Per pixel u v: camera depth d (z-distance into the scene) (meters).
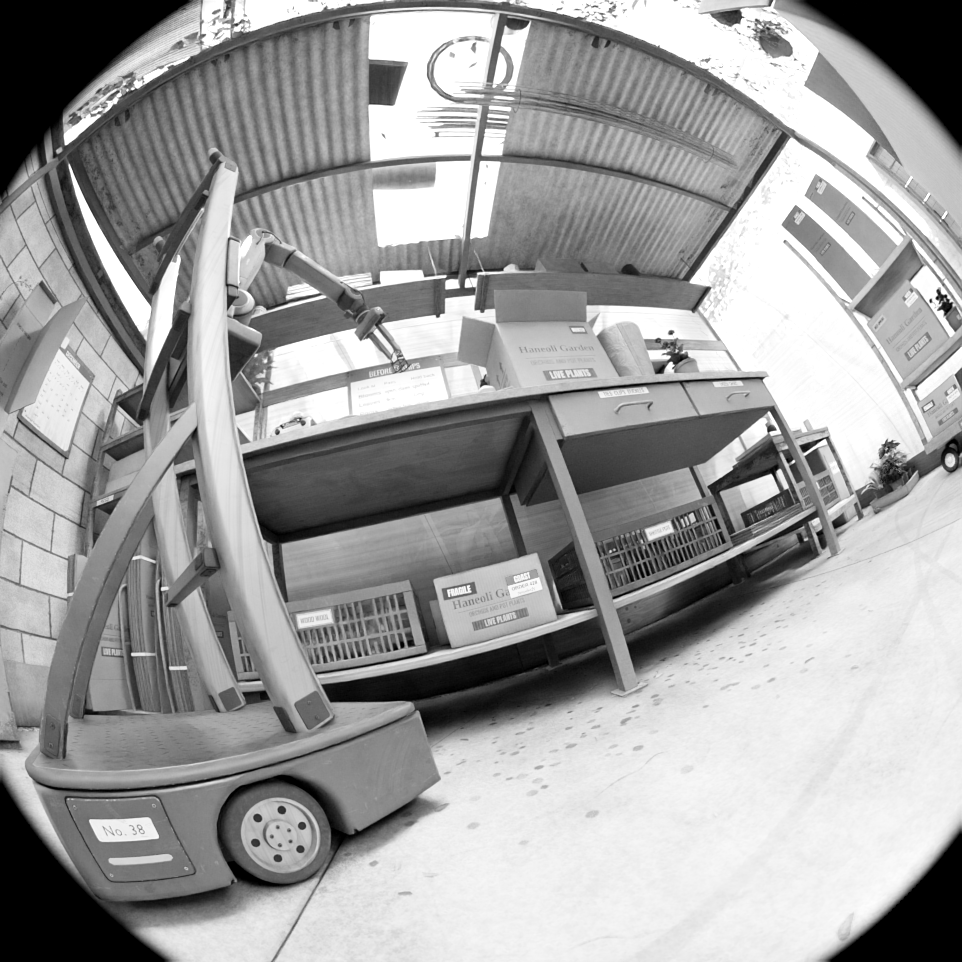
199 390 0.397
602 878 0.180
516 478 1.510
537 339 1.215
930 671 0.145
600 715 0.672
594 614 0.862
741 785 0.235
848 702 0.242
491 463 1.416
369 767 0.354
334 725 0.382
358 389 1.921
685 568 1.084
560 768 0.470
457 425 1.008
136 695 0.775
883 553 0.637
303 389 1.894
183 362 0.579
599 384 1.072
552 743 0.594
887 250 0.671
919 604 0.280
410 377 1.993
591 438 1.044
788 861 0.091
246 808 0.202
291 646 0.399
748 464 1.585
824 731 0.228
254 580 0.392
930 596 0.264
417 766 0.417
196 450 0.389
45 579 0.571
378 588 0.940
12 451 0.308
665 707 0.575
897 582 0.419
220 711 0.488
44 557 0.592
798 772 0.195
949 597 0.207
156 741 0.224
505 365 1.202
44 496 0.640
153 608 0.958
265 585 0.405
